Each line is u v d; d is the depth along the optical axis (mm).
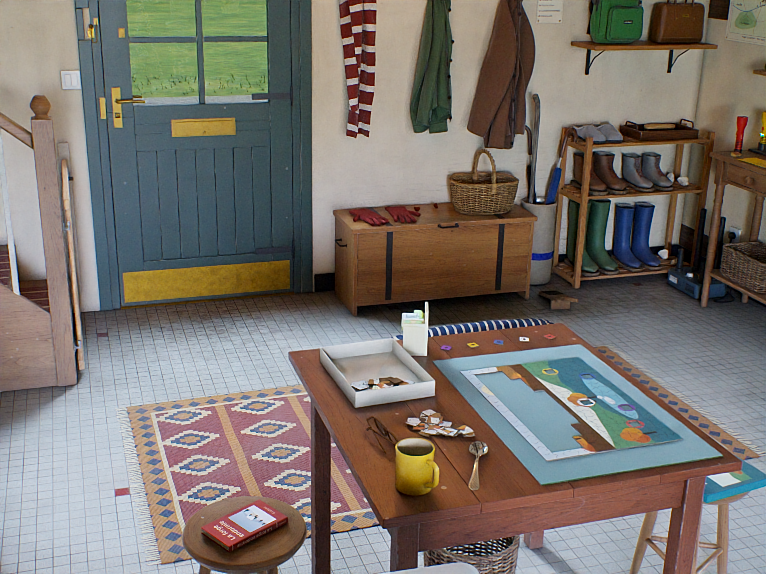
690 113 5603
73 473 3433
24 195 4626
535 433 2259
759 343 4695
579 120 5398
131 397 4006
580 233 5274
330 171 5053
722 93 5367
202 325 4761
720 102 5390
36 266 4753
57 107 4541
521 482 2059
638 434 2260
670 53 5429
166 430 3735
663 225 5802
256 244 5071
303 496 3315
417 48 4978
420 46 4889
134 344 4523
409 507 1959
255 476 3431
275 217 5044
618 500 2173
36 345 4010
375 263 4862
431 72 4867
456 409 2373
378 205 5198
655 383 4229
